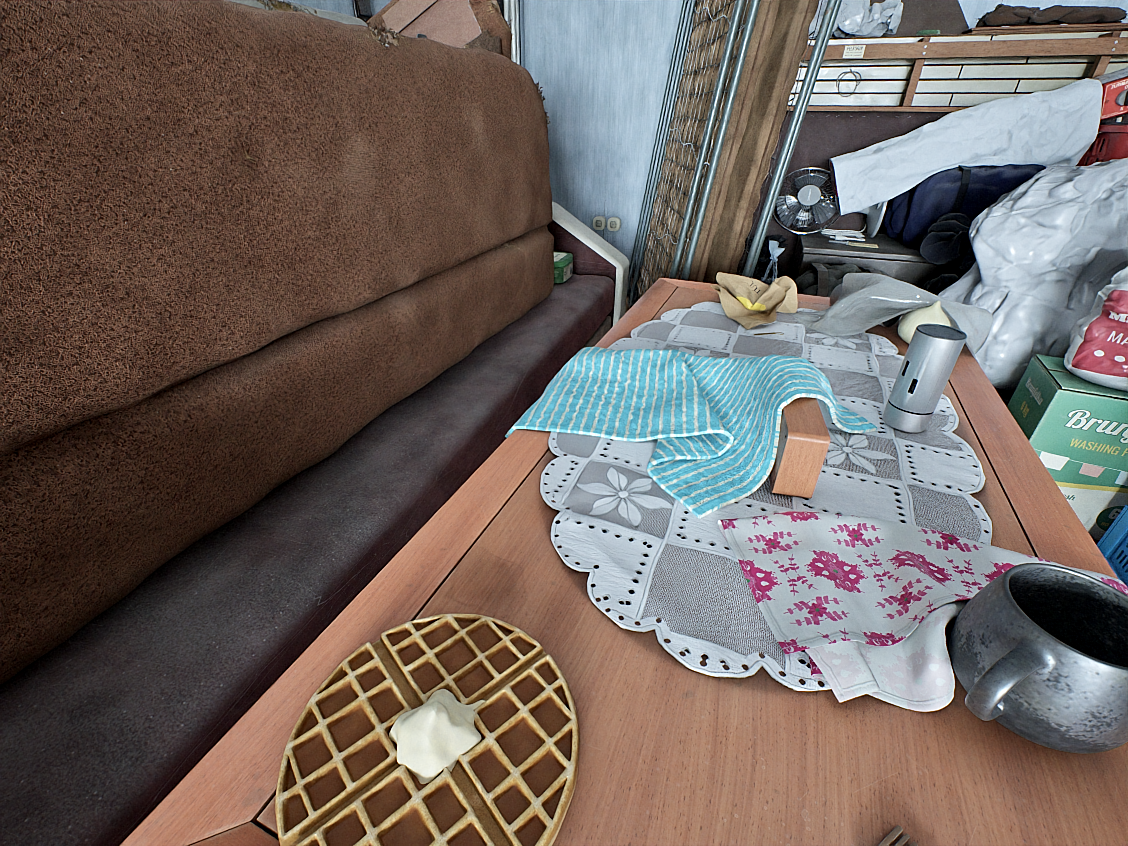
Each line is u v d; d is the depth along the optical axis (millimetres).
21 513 439
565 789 288
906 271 1788
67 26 436
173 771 448
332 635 390
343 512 700
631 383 731
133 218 481
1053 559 463
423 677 349
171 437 531
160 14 504
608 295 1667
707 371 730
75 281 449
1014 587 358
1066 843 283
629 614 405
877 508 516
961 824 290
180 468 550
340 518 690
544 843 267
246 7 602
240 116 565
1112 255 1188
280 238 615
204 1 548
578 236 1727
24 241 417
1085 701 286
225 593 580
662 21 2437
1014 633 308
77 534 478
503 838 273
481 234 1003
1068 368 1121
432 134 852
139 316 490
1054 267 1235
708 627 400
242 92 568
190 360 536
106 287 469
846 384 760
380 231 757
